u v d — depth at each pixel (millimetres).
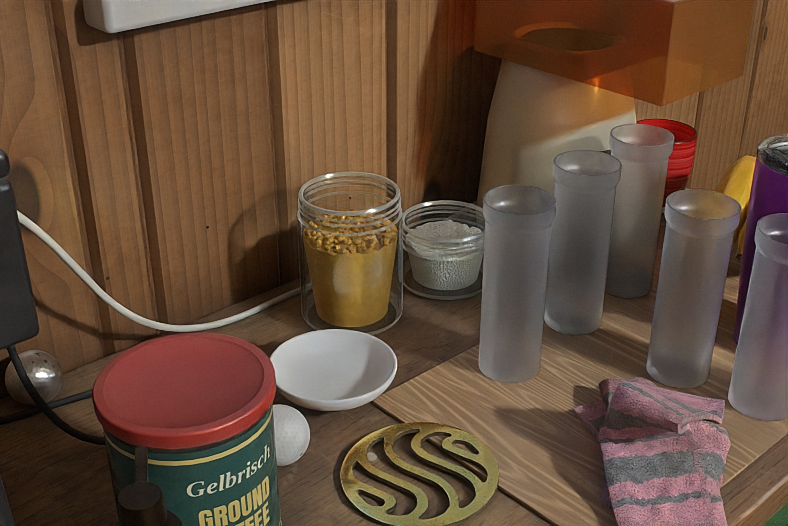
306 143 908
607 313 892
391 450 721
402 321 887
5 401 782
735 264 972
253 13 820
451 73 1002
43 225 761
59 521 664
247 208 889
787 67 1479
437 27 966
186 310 883
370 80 933
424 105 992
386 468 712
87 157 766
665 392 759
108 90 758
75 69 734
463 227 954
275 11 835
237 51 823
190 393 584
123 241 814
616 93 923
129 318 780
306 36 865
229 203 873
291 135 893
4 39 691
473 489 687
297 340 815
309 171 922
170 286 862
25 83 712
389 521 659
